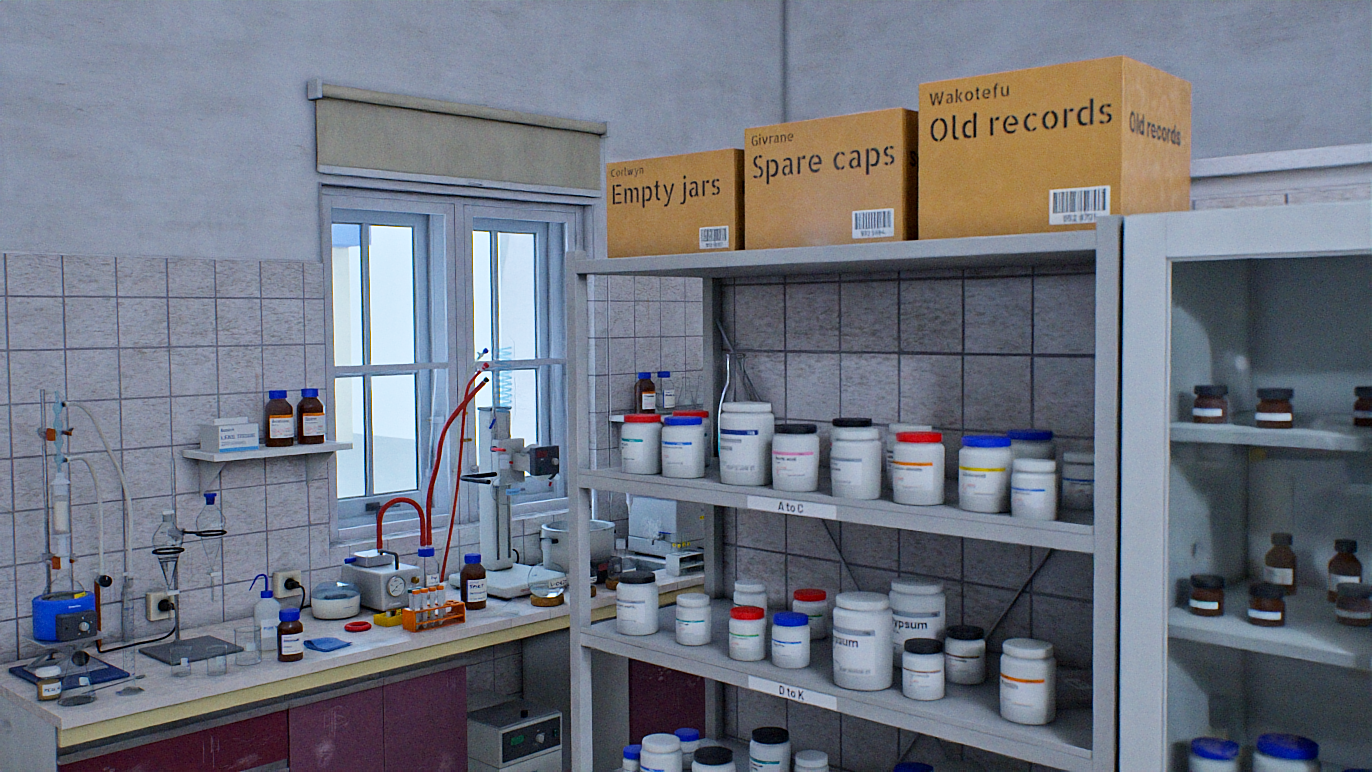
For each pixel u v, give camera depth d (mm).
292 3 4128
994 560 2465
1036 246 1888
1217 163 2129
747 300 2876
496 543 4508
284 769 3494
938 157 2069
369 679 3701
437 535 4584
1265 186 2096
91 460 3706
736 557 2934
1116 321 1807
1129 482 1802
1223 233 1698
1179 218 1738
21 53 3548
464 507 4751
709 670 2389
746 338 2883
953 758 2549
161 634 3846
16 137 3545
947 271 2511
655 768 2562
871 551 2667
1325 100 4309
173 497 3673
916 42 5415
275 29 4088
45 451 3475
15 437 3557
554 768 4168
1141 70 1927
